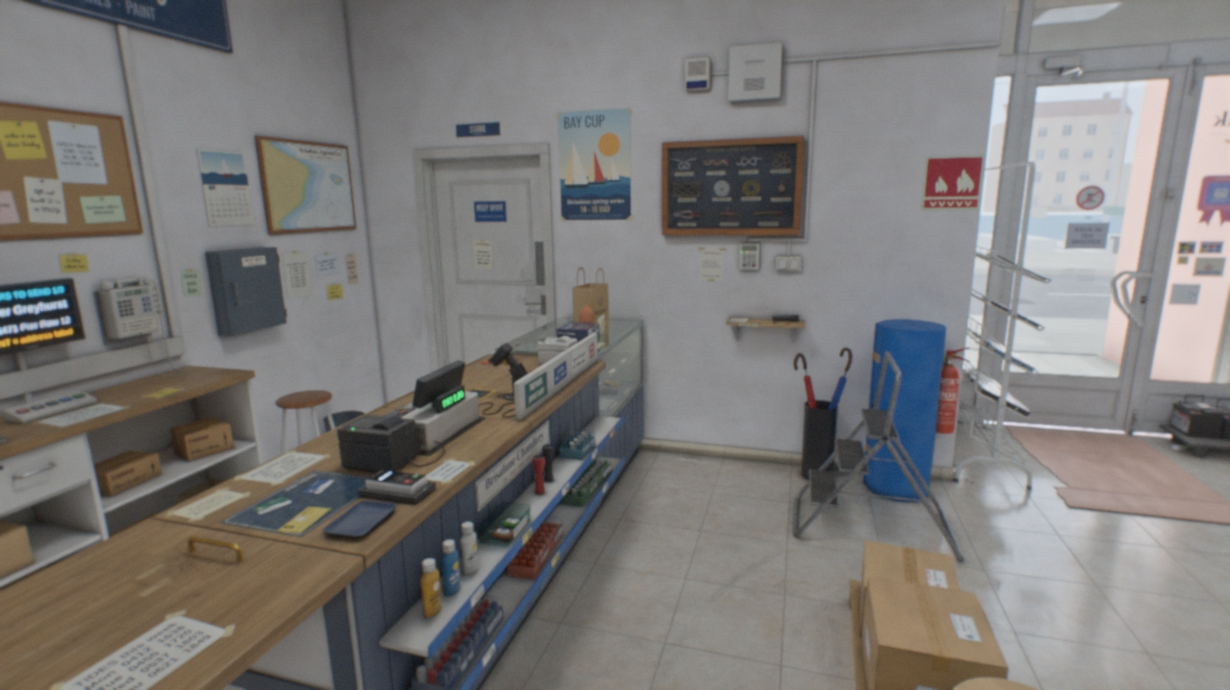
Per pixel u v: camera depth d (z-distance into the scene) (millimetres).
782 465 4098
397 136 4464
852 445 3358
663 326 4181
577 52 3958
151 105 3119
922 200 3559
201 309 3433
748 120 3744
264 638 1189
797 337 3935
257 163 3737
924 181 3535
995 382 4273
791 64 3610
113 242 2978
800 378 3985
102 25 2886
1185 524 3282
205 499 1754
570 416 2881
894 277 3692
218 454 3156
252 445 3297
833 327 3857
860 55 3484
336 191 4347
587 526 3354
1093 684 2219
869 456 2995
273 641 1211
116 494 2721
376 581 1574
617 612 2654
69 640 1186
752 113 3729
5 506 2249
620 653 2412
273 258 3757
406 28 4266
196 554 1475
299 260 4083
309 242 4161
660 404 4309
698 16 3702
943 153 3480
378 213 4649
